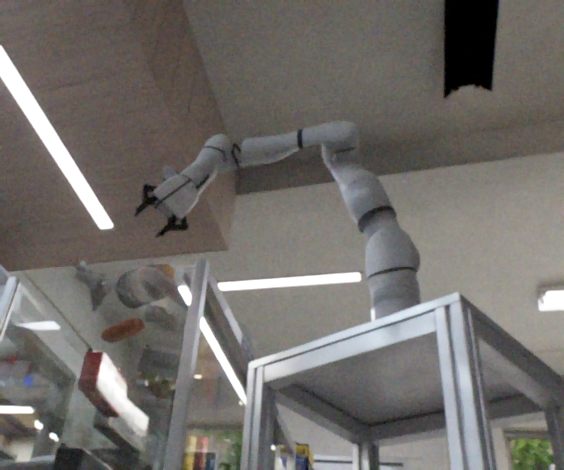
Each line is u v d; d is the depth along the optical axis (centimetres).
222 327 135.3
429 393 114.1
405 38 275.5
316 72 298.2
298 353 110.5
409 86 295.4
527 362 97.1
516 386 98.9
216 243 324.1
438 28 268.9
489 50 266.5
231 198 338.8
